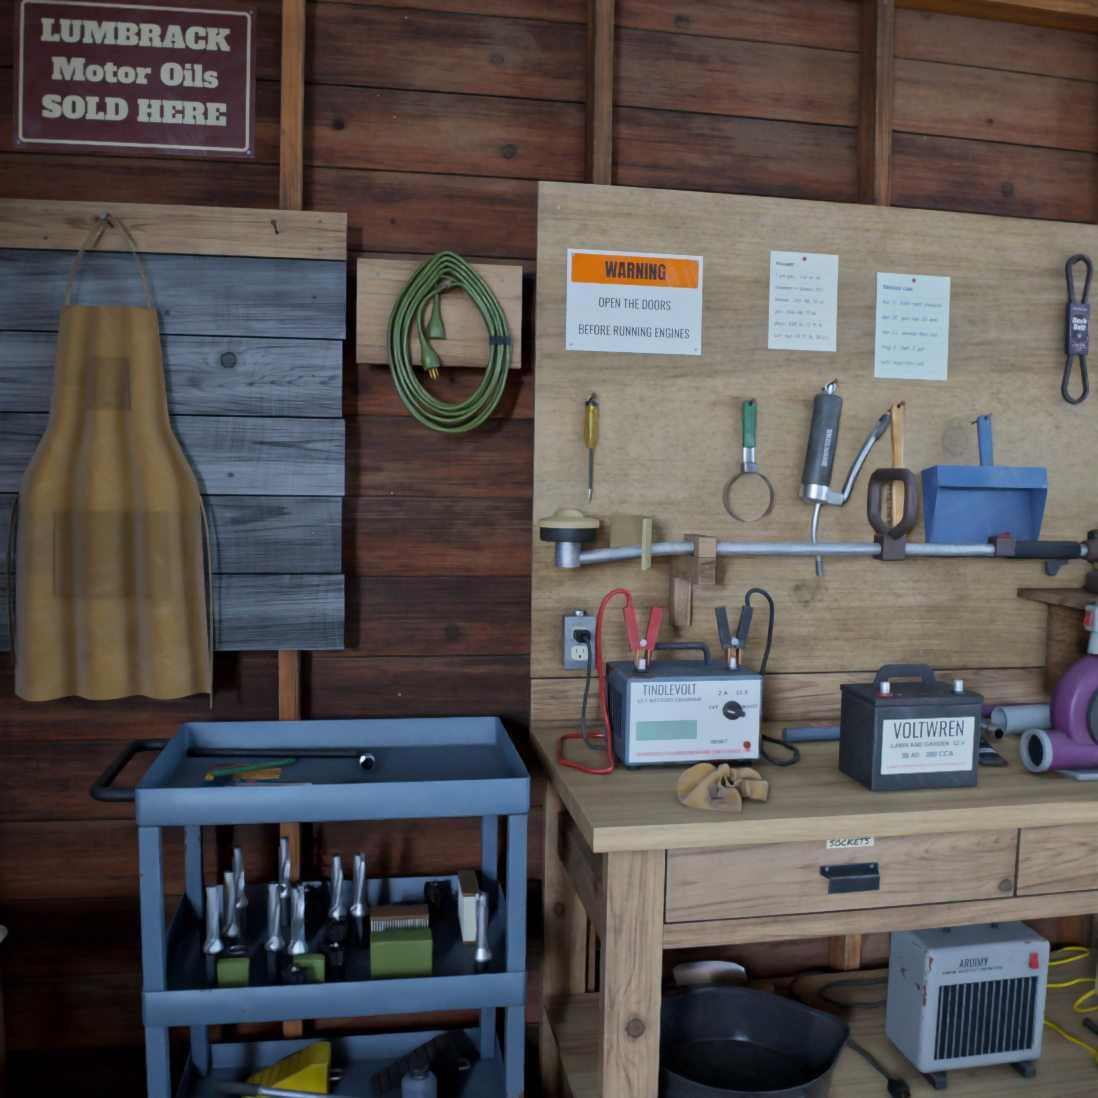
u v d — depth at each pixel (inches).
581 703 82.76
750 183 86.50
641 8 83.81
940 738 66.94
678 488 83.16
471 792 63.18
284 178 76.68
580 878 73.22
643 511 82.79
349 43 80.03
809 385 84.47
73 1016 81.74
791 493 84.87
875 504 83.07
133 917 81.95
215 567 77.08
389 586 83.66
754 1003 76.11
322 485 78.02
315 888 76.21
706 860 61.55
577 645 80.64
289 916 75.51
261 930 74.52
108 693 74.01
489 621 85.28
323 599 78.64
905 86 88.26
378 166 81.15
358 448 82.51
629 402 81.96
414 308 77.06
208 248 75.35
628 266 81.10
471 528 84.47
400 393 77.32
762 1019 75.77
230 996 61.49
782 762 72.04
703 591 84.15
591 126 81.24
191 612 76.37
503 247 83.33
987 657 89.12
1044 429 88.53
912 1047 71.31
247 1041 84.48
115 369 73.21
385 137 81.08
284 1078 73.26
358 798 62.00
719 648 84.74
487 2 81.64
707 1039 76.26
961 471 83.70
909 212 84.94
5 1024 80.84
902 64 88.07
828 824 61.48
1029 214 91.19
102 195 77.73
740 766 72.08
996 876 65.13
